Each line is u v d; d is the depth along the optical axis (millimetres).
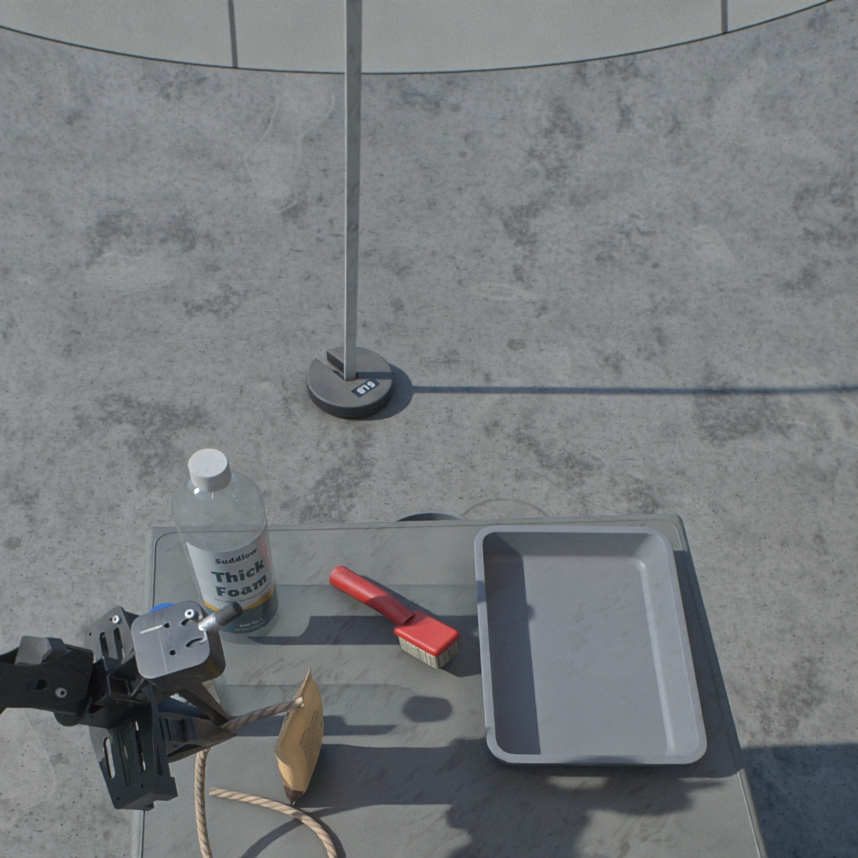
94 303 2068
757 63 2440
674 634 841
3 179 2207
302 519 1834
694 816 804
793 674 1721
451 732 830
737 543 1848
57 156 2250
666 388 2023
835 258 2201
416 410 1968
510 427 1957
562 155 2336
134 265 2124
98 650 579
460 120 2376
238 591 764
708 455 1944
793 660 1734
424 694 846
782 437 1973
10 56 2348
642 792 812
